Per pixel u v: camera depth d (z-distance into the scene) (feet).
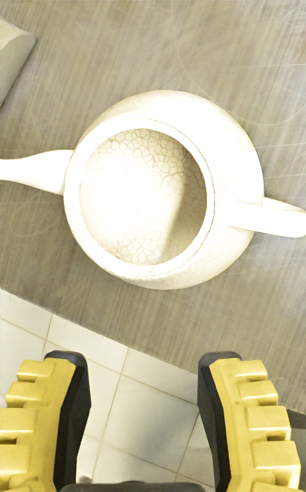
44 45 1.233
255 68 1.228
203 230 1.003
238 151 1.058
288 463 0.412
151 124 0.983
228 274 1.274
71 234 1.276
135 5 1.220
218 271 1.121
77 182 1.005
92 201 1.202
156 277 1.008
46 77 1.241
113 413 4.088
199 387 0.547
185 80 1.234
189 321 1.288
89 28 1.227
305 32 1.217
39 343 4.050
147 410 4.075
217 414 0.467
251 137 1.243
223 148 1.020
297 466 0.412
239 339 1.289
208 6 1.216
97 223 1.203
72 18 1.226
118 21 1.224
